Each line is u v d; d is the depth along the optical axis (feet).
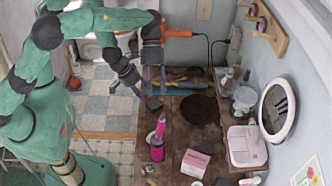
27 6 4.837
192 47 4.211
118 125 6.877
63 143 3.330
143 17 2.368
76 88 7.745
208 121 3.554
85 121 6.917
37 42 1.794
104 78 8.154
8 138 2.727
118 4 8.912
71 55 8.326
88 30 2.013
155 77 4.212
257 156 2.373
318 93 1.557
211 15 3.720
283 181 2.010
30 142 2.748
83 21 1.929
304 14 1.548
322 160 1.437
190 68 4.380
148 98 3.884
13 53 4.366
